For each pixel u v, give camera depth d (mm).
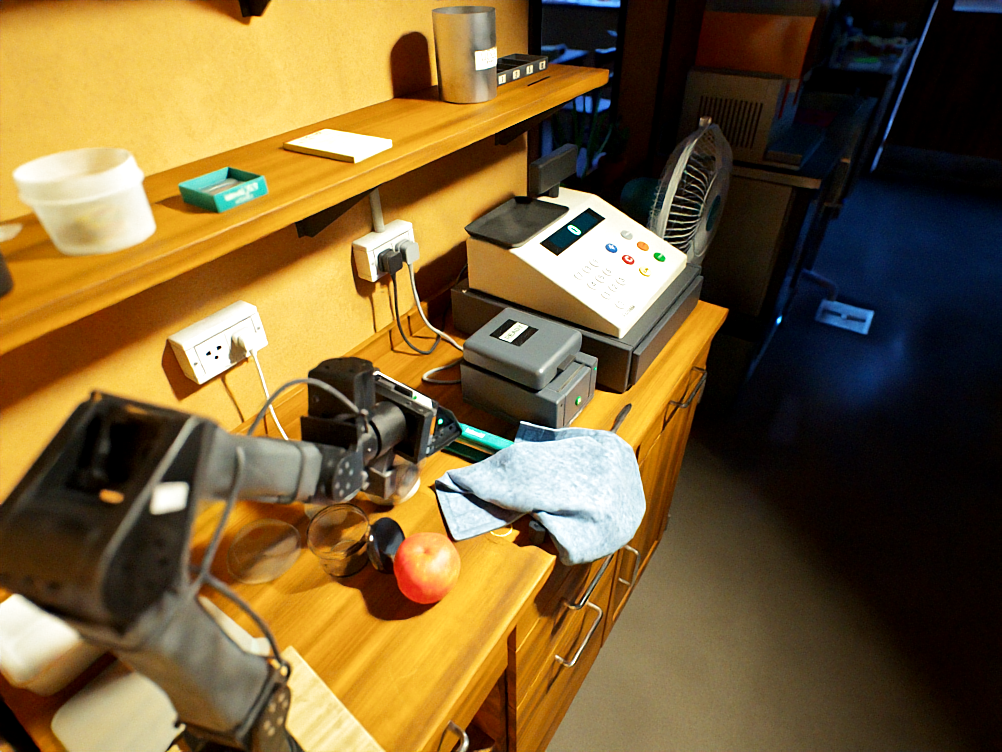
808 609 1693
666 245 1193
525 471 847
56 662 632
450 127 841
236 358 859
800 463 2138
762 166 1958
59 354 694
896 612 1681
